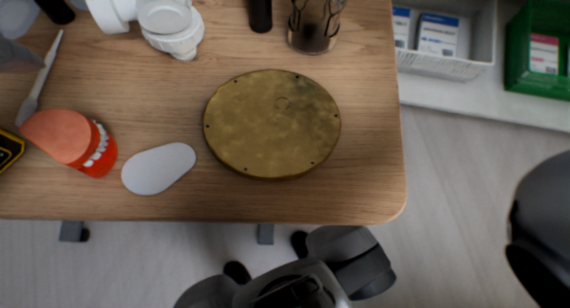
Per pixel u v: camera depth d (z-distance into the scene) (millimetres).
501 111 1053
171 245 1189
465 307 1181
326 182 405
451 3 1112
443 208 1282
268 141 396
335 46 463
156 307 1128
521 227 149
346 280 496
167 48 391
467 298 1190
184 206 388
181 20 349
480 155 1354
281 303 385
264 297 386
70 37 445
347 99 440
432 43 1067
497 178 1329
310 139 400
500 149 1367
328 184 405
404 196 405
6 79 423
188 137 413
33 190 384
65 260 1156
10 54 193
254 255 1194
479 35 1081
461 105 1052
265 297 386
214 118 401
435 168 1328
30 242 1167
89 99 421
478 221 1274
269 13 432
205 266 1175
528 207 146
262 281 454
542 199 143
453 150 1355
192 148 409
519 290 1208
